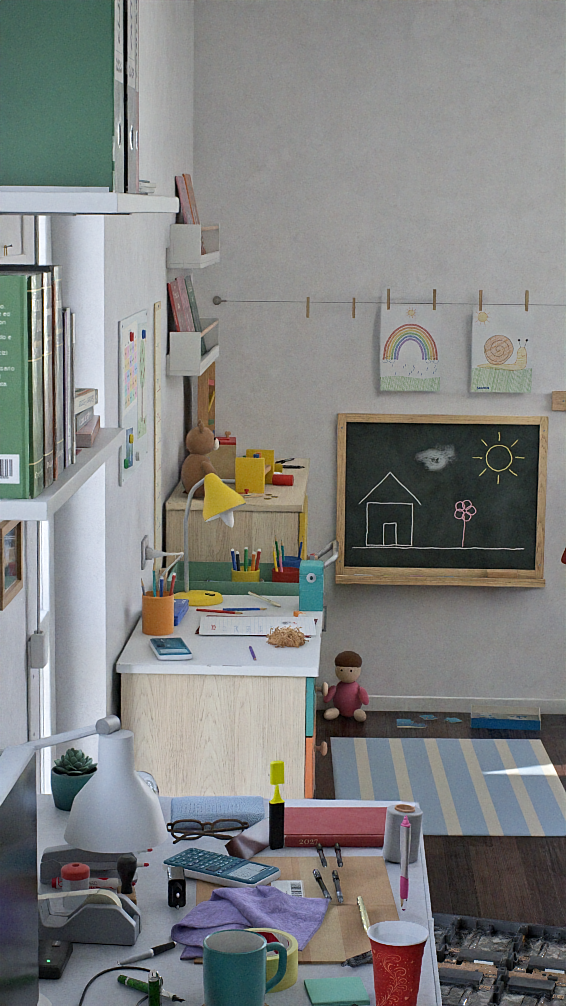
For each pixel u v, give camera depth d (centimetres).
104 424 422.8
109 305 428.1
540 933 430.0
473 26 636.1
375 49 638.4
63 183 203.7
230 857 291.1
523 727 651.3
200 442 558.9
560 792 580.4
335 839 302.8
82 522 426.5
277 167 645.8
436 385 652.6
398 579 657.4
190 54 628.8
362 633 670.6
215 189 647.7
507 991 398.9
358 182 645.6
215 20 638.8
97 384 421.4
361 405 657.7
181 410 616.4
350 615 669.7
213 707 443.1
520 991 398.5
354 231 648.3
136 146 222.7
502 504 660.3
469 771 601.2
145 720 444.2
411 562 664.7
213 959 235.3
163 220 547.6
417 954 236.9
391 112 641.5
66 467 234.1
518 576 663.1
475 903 487.0
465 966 412.0
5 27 201.3
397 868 293.8
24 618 321.5
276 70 640.7
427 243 648.1
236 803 321.8
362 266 650.1
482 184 644.2
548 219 645.3
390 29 637.2
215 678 442.0
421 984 249.8
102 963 255.6
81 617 430.0
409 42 637.6
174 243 554.6
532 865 515.9
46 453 216.8
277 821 301.1
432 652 670.8
